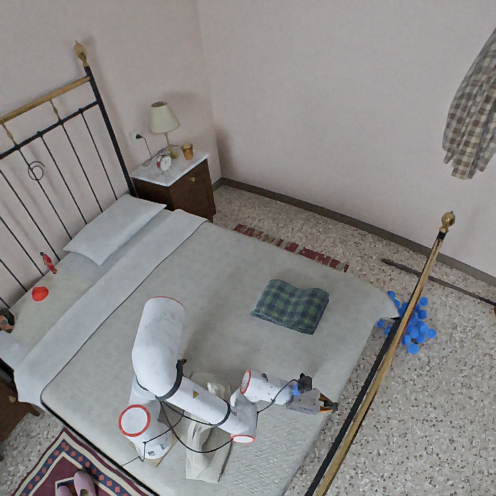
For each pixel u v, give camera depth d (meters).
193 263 1.810
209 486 1.245
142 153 2.152
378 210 2.477
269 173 2.739
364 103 1.898
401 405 1.945
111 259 1.869
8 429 1.766
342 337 1.541
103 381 1.479
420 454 1.798
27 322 1.674
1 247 1.635
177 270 1.779
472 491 1.678
